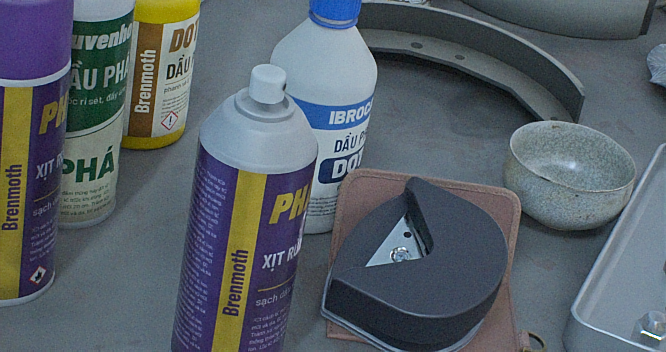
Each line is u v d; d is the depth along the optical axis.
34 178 0.895
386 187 1.024
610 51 1.356
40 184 0.901
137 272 0.984
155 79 1.071
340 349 0.953
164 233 1.023
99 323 0.936
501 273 0.946
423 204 0.979
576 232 1.106
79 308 0.945
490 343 0.974
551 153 1.143
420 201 0.981
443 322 0.924
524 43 1.228
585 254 1.084
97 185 1.002
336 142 1.012
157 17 1.046
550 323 1.011
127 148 1.101
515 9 1.362
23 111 0.867
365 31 1.252
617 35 1.372
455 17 1.250
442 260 0.949
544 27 1.363
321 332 0.964
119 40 0.954
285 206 0.843
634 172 1.093
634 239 1.103
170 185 1.071
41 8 0.839
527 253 1.074
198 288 0.874
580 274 1.063
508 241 1.034
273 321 0.888
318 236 1.049
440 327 0.927
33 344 0.911
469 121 1.214
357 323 0.956
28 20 0.839
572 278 1.057
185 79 1.091
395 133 1.180
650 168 1.139
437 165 1.151
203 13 1.291
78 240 1.002
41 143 0.886
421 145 1.171
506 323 0.994
